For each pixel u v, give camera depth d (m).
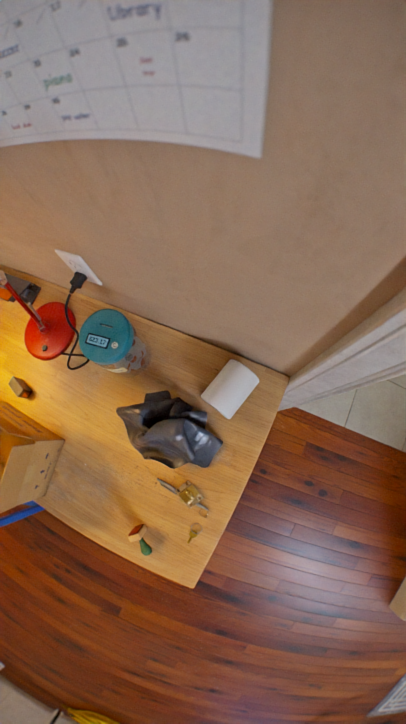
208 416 0.621
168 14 0.062
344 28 0.051
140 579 1.198
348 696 0.881
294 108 0.106
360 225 0.167
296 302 0.317
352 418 1.329
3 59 0.083
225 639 1.091
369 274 0.210
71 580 1.197
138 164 0.193
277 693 0.951
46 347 0.652
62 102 0.130
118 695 0.971
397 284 0.202
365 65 0.064
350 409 1.341
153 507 0.582
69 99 0.127
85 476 0.603
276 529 1.232
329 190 0.152
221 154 0.159
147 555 0.524
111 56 0.091
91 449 0.616
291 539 1.215
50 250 0.473
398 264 0.181
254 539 1.227
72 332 0.669
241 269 0.301
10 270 0.746
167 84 0.109
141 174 0.205
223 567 1.200
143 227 0.291
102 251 0.396
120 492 0.592
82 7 0.054
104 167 0.207
